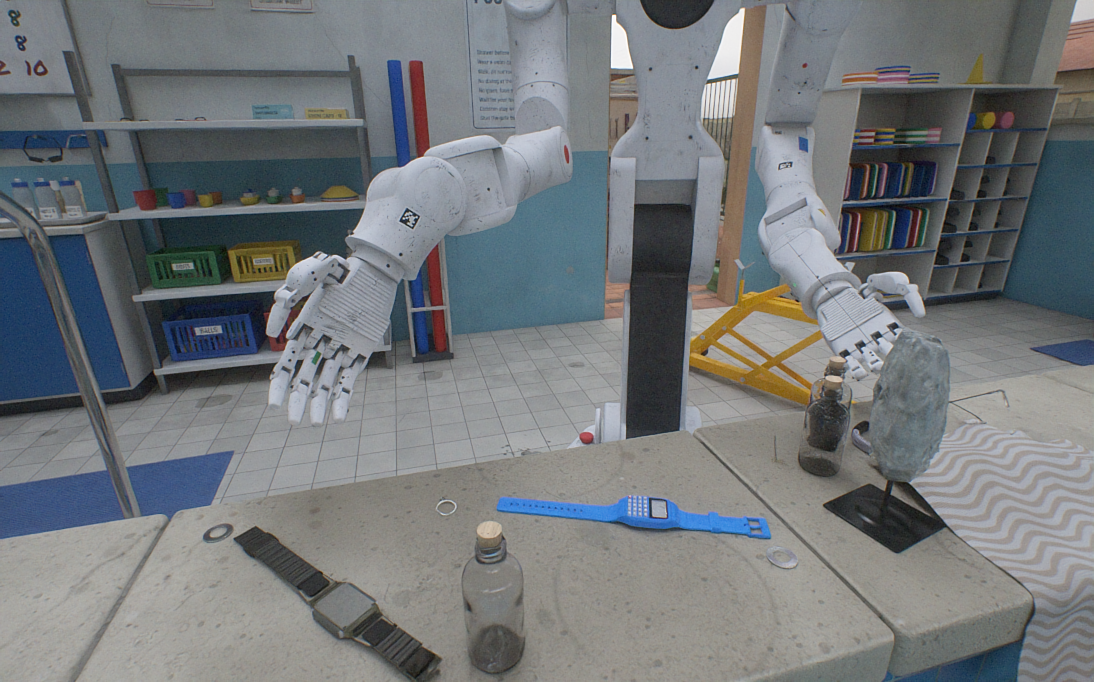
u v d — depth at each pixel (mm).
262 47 2691
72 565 445
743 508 496
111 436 1357
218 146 2782
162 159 2739
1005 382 733
